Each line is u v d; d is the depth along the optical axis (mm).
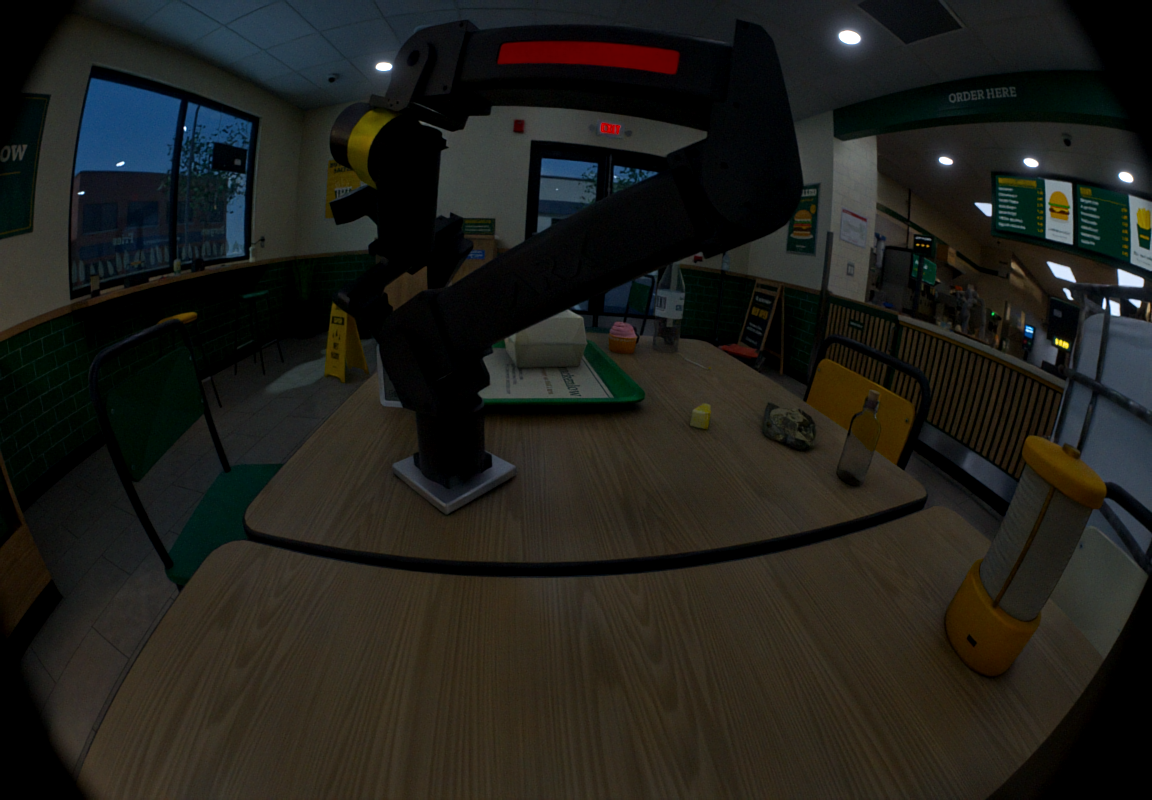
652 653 185
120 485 960
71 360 842
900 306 3786
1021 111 700
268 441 1717
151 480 1105
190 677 96
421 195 279
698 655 181
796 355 3678
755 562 252
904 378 2254
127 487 321
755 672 165
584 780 116
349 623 176
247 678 117
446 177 3909
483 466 333
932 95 1430
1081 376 301
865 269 3178
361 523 260
